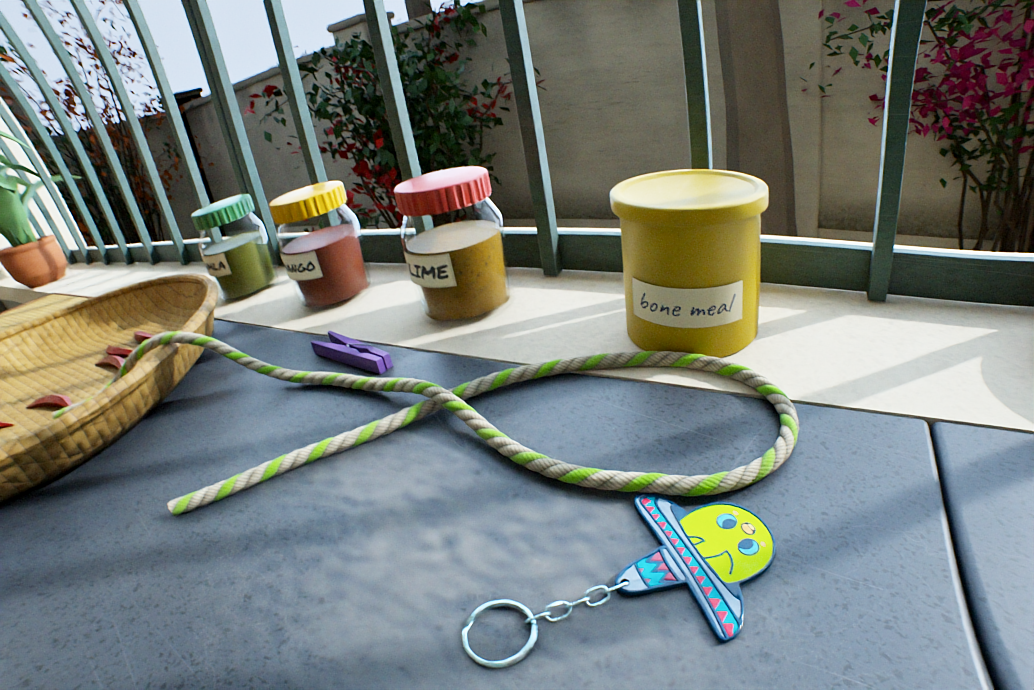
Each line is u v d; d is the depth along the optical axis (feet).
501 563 0.609
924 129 6.340
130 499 0.800
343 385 1.009
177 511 0.737
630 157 10.283
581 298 1.201
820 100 7.847
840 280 1.022
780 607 0.486
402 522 0.691
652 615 0.514
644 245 0.855
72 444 0.849
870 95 7.546
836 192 8.674
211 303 1.235
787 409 0.715
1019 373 0.705
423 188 1.043
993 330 0.816
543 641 0.509
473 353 1.062
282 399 1.024
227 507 0.757
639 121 9.800
